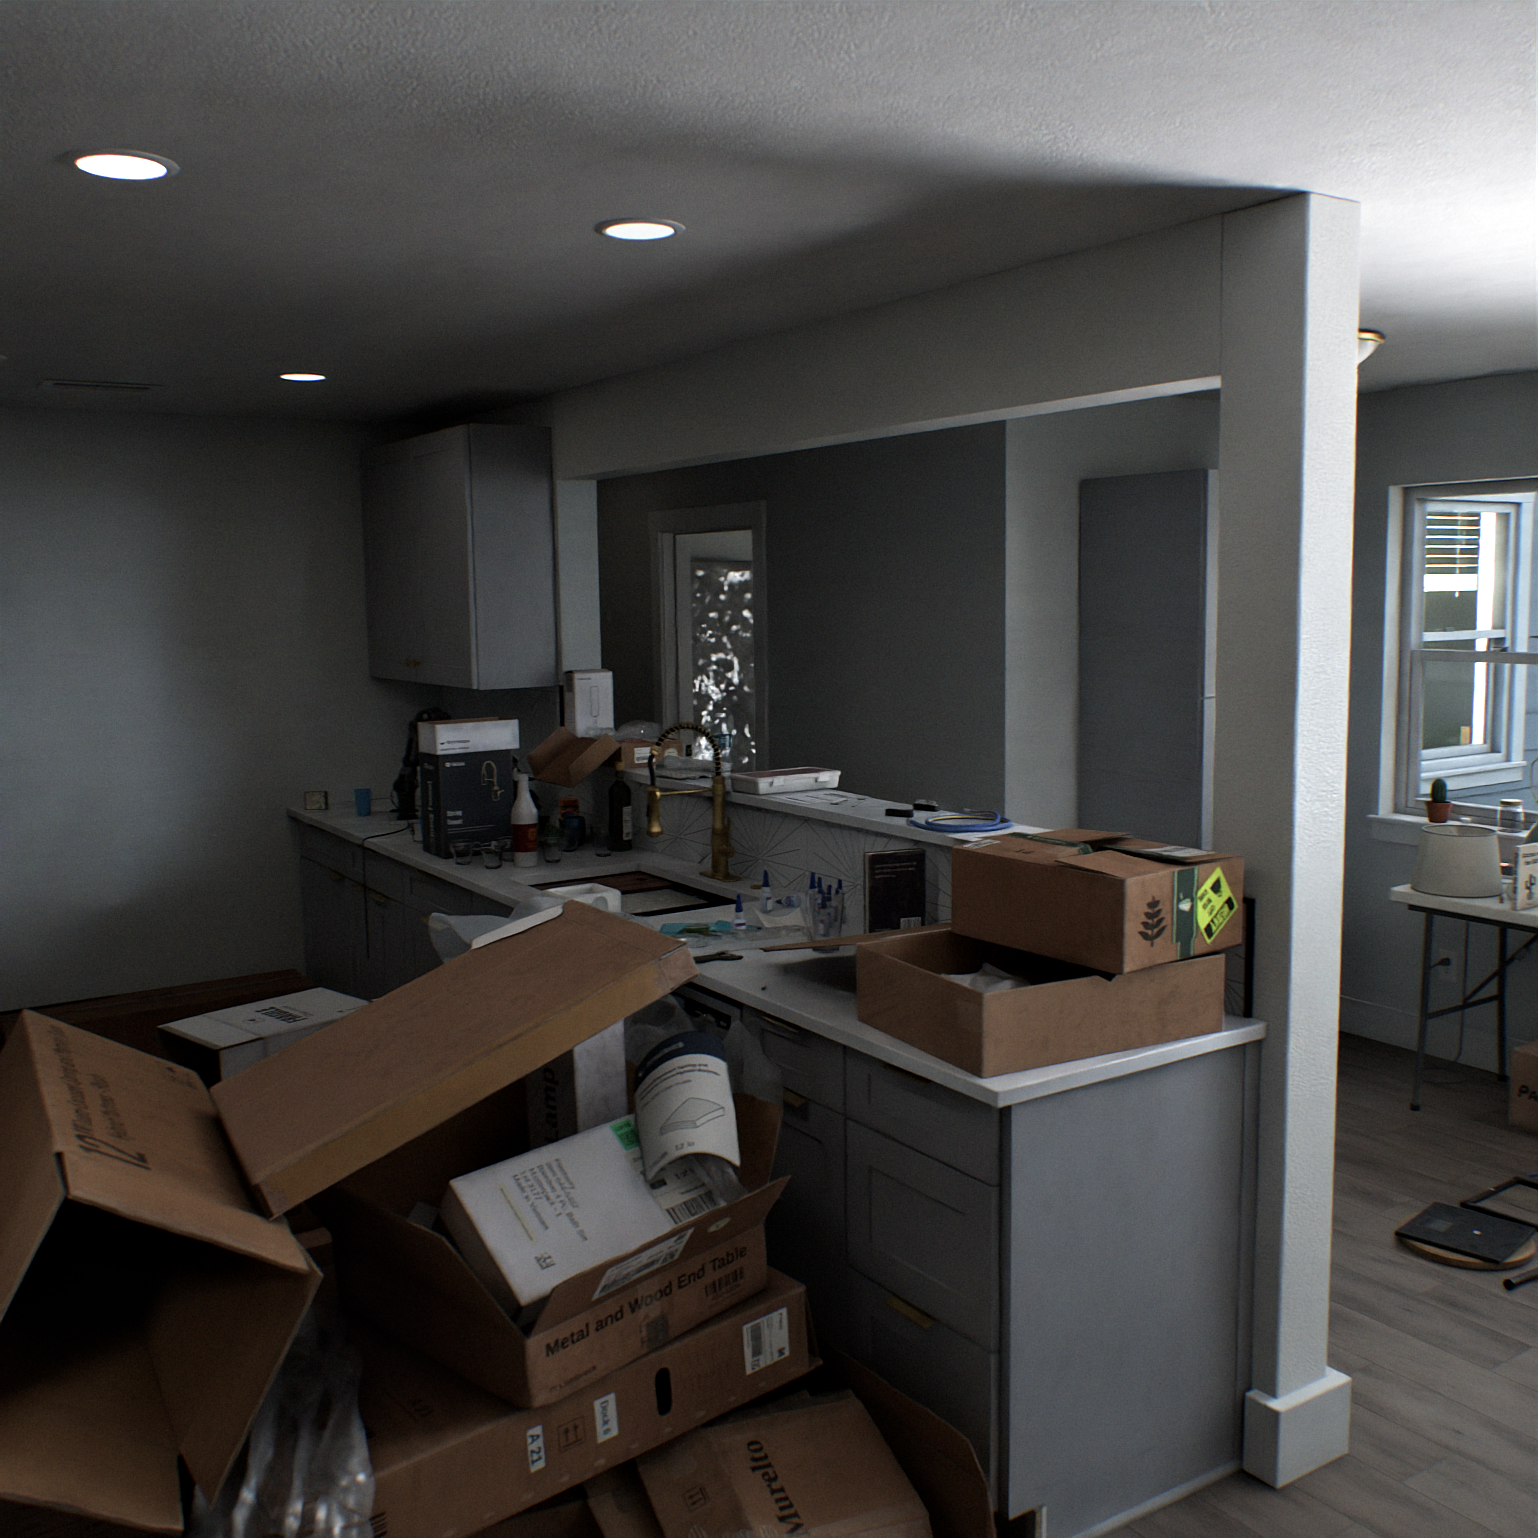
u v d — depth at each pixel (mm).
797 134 2328
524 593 5362
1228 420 2888
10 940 5582
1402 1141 4764
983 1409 2689
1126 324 3084
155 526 5727
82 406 5460
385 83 2061
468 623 5275
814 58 1992
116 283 3337
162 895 5862
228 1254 2479
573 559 5423
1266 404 2812
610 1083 2989
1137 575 5290
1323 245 2734
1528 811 5340
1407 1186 4409
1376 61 2026
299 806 6109
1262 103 2202
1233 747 2939
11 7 1763
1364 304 3830
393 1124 2373
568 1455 2512
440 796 4819
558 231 2934
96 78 2014
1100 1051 2724
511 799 4947
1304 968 2890
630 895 4460
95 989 5759
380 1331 2738
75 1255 2886
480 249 3077
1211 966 2828
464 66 2000
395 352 4375
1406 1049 5698
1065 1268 2703
